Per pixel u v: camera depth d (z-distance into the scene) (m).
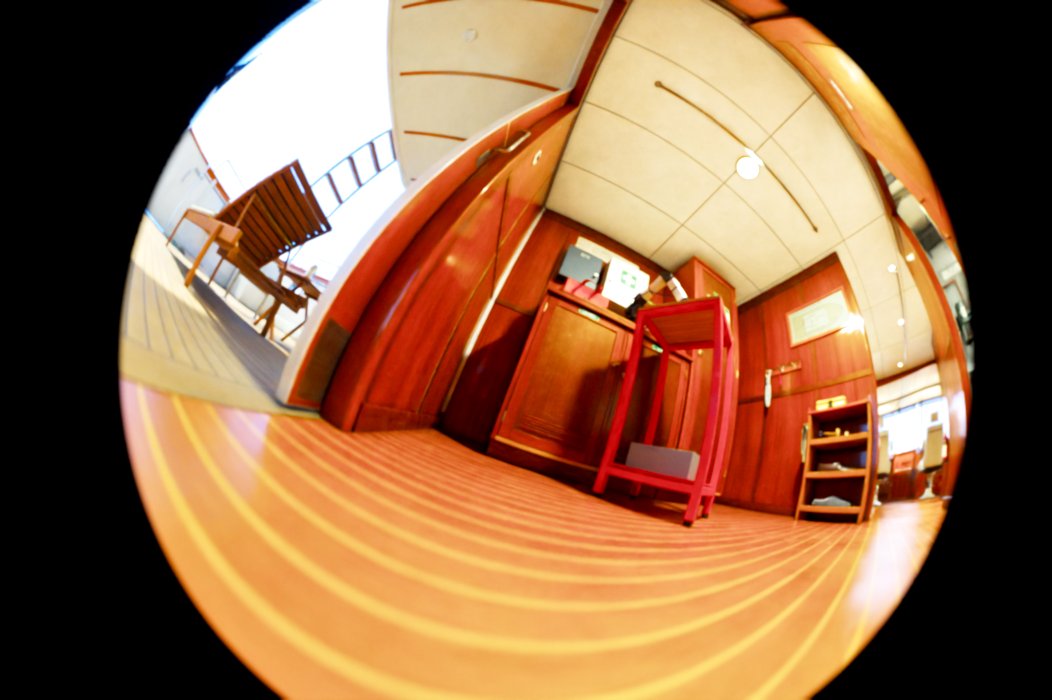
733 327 1.656
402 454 0.462
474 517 0.302
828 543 0.232
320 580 0.062
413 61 0.697
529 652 0.078
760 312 1.819
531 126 0.772
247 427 0.132
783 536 0.409
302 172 0.504
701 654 0.064
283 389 0.260
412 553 0.151
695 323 1.051
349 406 0.386
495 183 0.644
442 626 0.081
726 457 1.328
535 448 1.066
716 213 1.411
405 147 1.580
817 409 0.909
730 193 1.197
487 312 1.630
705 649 0.068
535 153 0.856
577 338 1.257
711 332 1.056
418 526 0.205
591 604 0.151
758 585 0.156
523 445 1.055
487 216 0.763
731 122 0.724
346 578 0.079
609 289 1.751
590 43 0.542
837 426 0.792
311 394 0.329
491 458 1.037
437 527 0.224
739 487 1.432
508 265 1.710
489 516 0.329
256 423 0.156
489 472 0.696
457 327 1.051
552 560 0.237
